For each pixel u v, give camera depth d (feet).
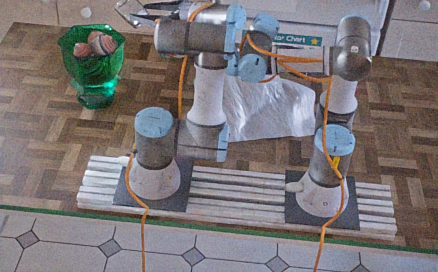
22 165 5.559
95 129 5.970
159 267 7.721
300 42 7.900
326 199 5.000
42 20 8.375
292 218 5.057
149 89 6.480
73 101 6.267
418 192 5.569
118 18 8.234
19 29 7.192
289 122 6.040
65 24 8.363
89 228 8.122
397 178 5.688
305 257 7.956
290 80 6.729
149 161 4.947
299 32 7.813
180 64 6.843
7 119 6.010
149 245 7.967
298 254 7.986
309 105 6.211
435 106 6.522
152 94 6.420
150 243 7.992
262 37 4.674
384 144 6.030
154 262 7.773
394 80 6.831
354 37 4.467
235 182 5.385
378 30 7.785
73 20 8.312
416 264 7.966
